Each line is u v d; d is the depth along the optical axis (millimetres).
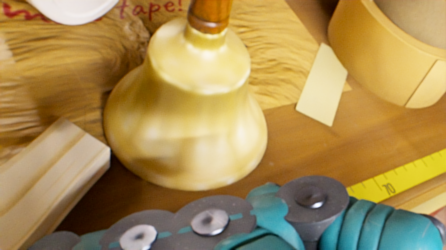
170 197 205
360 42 294
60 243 82
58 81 201
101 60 220
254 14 295
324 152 265
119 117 198
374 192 269
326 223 88
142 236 82
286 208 90
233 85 187
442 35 287
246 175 231
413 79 304
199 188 212
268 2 309
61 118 178
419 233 86
